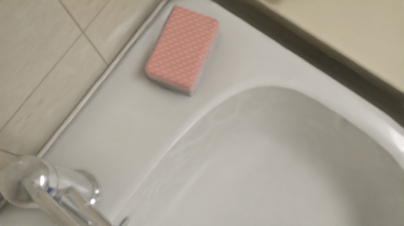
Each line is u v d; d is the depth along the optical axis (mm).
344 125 584
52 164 444
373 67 570
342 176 662
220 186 690
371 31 581
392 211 601
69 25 464
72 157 574
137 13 578
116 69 599
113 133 579
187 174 680
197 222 680
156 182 614
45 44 448
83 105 588
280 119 664
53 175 427
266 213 678
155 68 556
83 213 442
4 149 500
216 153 691
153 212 664
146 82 593
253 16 684
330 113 583
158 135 575
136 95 589
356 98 572
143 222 657
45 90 500
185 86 551
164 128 577
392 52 573
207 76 590
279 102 625
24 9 391
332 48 583
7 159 519
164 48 562
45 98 510
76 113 585
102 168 569
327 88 577
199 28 565
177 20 570
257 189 686
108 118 584
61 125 580
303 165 682
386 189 604
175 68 555
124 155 571
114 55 594
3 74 420
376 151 576
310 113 614
